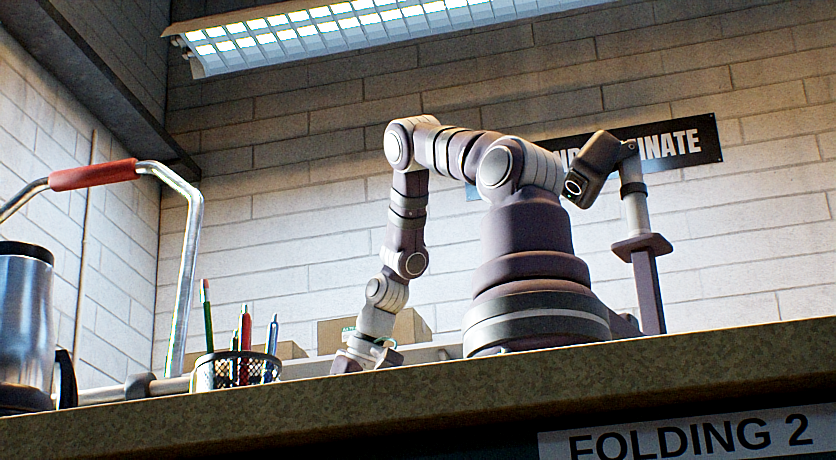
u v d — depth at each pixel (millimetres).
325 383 801
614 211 3862
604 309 991
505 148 1058
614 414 775
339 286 4005
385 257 1301
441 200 4045
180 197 4331
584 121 4034
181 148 4188
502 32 4276
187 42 3667
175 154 4136
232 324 4049
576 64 4142
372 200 4117
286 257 4107
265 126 4369
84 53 3539
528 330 948
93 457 825
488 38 4281
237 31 3670
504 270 991
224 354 1034
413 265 1282
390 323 1302
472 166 1102
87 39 3951
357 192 4145
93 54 3598
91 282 3720
